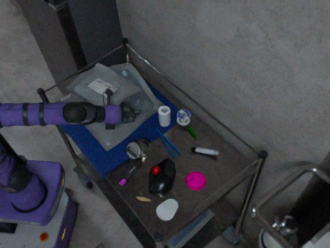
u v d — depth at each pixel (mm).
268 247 1181
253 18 918
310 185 1196
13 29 3174
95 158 1291
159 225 1118
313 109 928
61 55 1855
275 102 1030
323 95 876
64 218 1813
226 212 1552
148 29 1421
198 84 1333
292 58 887
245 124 1224
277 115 1057
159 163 1231
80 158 1815
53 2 1435
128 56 1570
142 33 1486
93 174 1750
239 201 1643
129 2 1430
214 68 1185
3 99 2693
